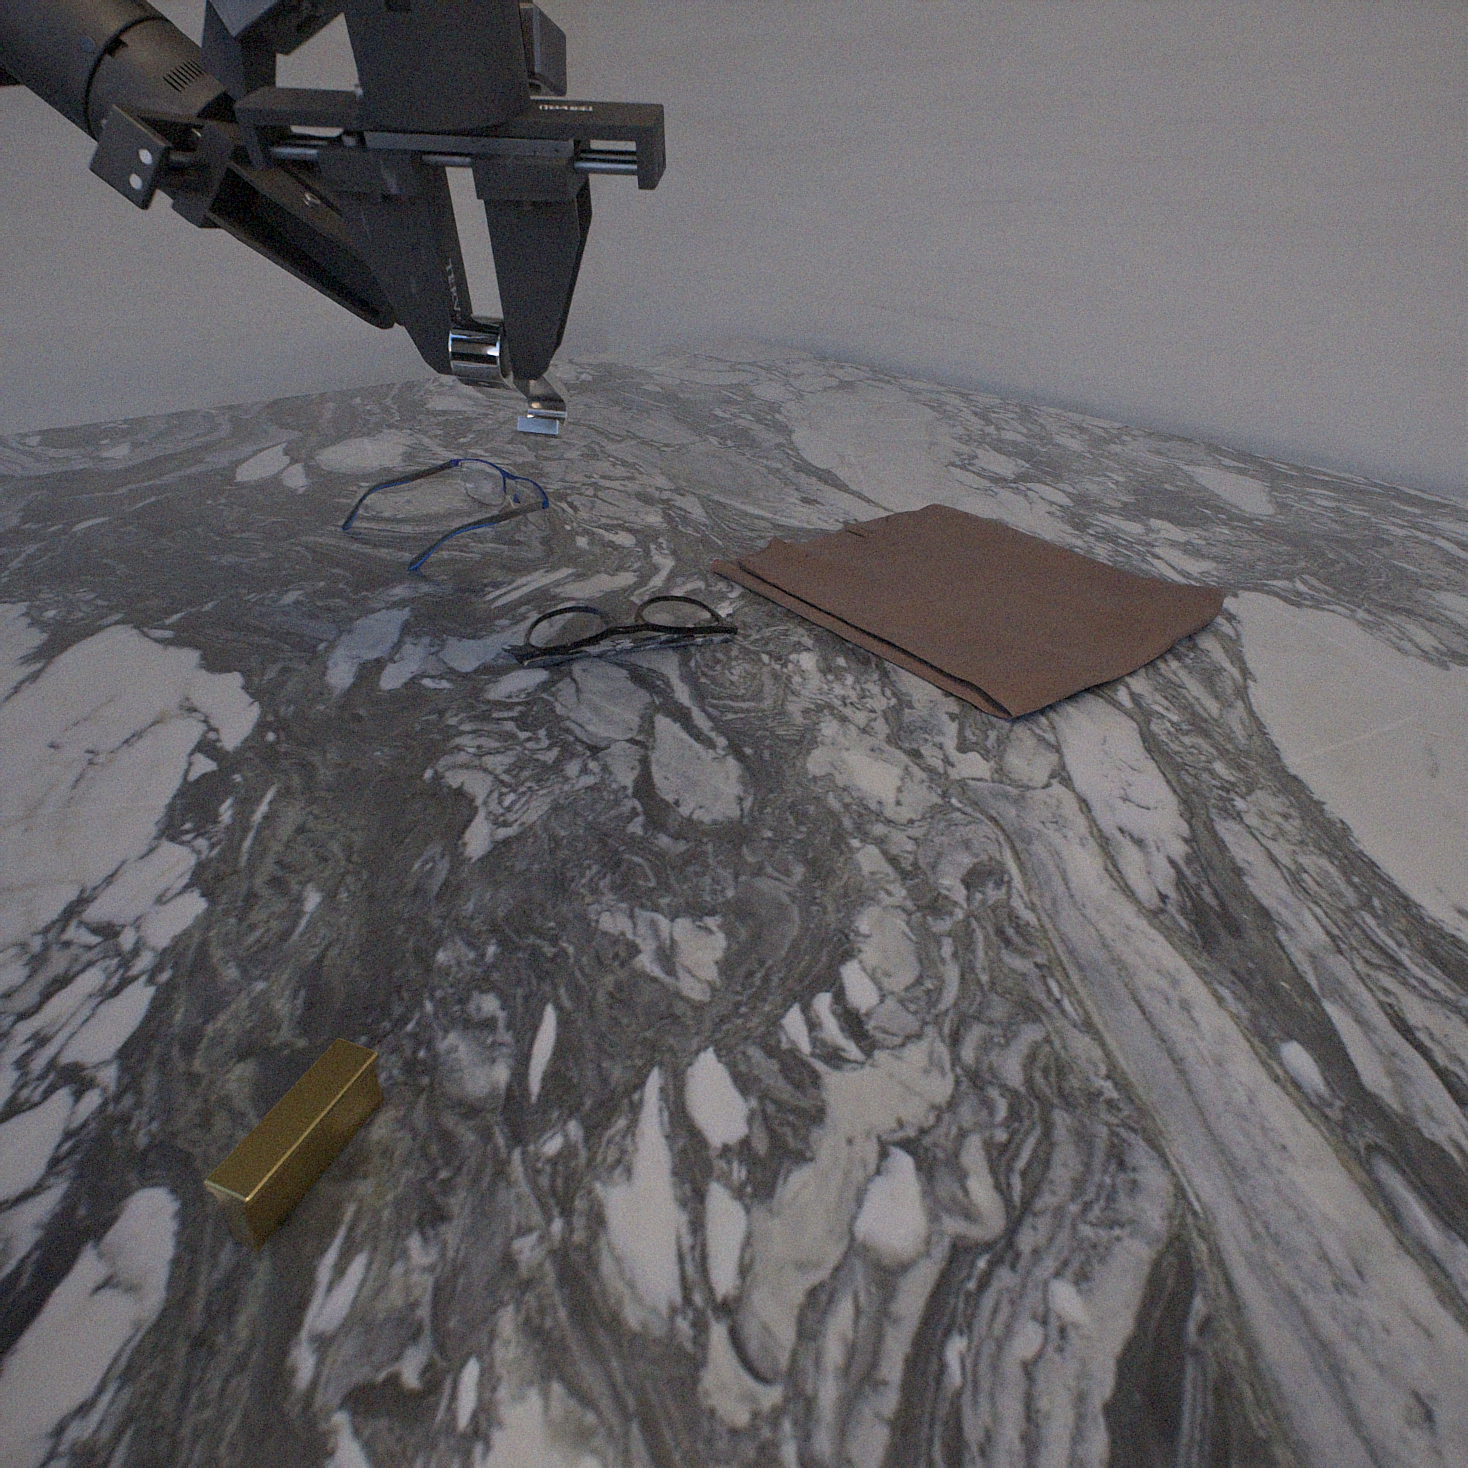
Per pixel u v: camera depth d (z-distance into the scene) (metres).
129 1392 0.253
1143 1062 0.343
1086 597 0.653
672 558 0.741
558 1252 0.284
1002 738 0.524
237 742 0.516
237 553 0.743
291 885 0.420
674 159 1.660
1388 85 0.897
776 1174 0.305
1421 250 0.915
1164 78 1.037
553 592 0.685
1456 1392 0.256
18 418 1.445
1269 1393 0.255
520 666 0.591
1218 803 0.475
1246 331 1.052
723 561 0.718
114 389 1.503
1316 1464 0.242
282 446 0.989
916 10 1.230
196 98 0.396
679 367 1.330
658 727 0.532
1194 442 1.022
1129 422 1.184
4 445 0.980
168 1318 0.269
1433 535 0.790
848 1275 0.279
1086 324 1.187
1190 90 1.021
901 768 0.499
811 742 0.520
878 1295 0.274
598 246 1.894
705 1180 0.303
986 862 0.436
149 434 1.021
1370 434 0.994
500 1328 0.266
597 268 1.911
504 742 0.518
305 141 0.369
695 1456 0.241
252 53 0.401
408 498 0.855
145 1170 0.306
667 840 0.447
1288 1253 0.286
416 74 0.321
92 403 1.493
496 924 0.400
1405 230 0.920
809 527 0.801
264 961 0.382
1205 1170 0.308
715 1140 0.315
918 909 0.409
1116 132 1.091
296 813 0.463
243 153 0.395
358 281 0.434
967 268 1.289
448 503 0.845
